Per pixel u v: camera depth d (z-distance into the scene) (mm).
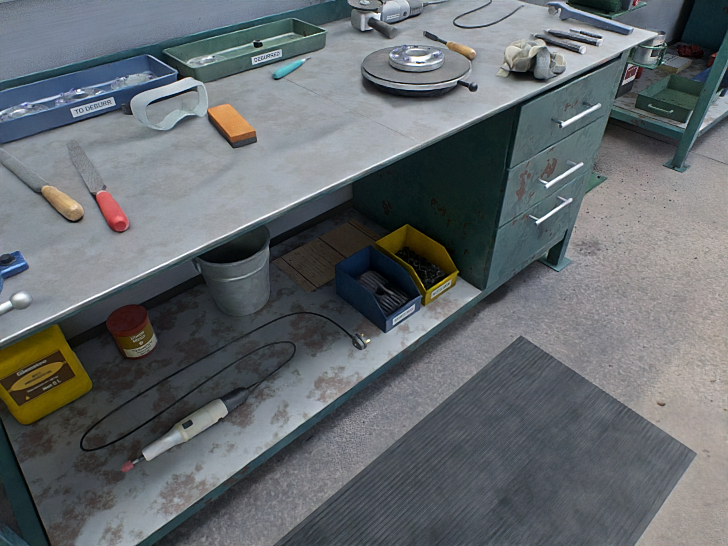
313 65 1311
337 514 1319
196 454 1255
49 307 664
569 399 1570
